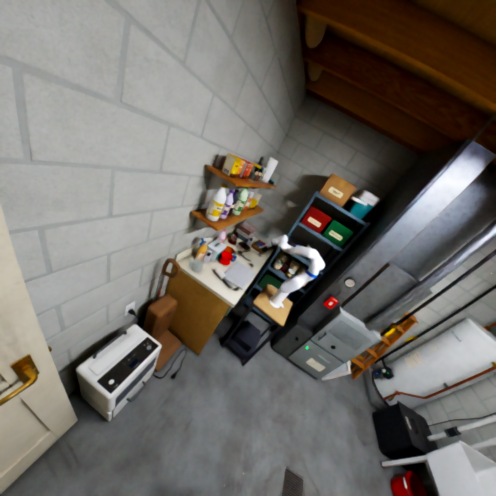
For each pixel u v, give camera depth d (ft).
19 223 1.382
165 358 4.783
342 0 2.453
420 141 4.569
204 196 3.779
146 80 1.595
